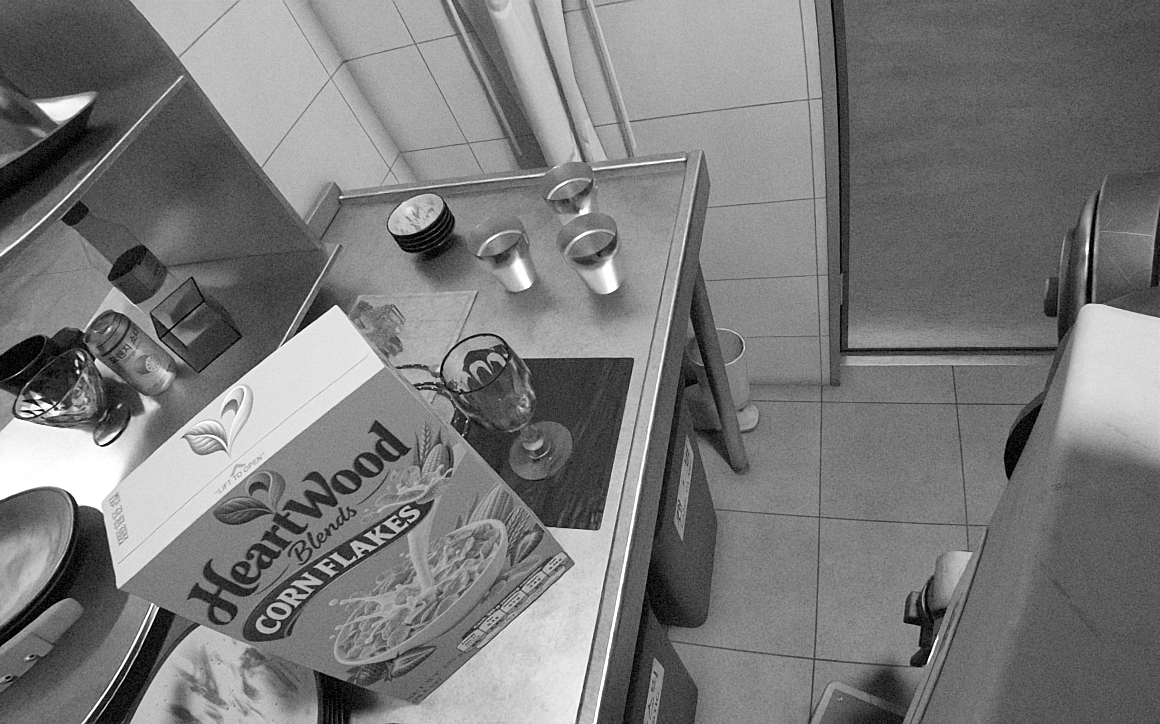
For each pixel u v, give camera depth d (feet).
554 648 1.805
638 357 2.329
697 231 2.714
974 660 0.422
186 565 1.075
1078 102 3.178
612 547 1.879
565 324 2.528
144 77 2.292
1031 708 0.322
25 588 2.216
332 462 1.165
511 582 1.764
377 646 1.544
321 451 1.137
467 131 3.844
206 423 1.170
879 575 4.303
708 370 3.940
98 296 9.888
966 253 4.261
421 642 1.651
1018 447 0.661
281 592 1.254
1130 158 3.365
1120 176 0.649
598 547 1.945
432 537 1.453
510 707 1.741
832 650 4.115
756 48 3.086
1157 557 0.345
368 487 1.252
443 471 1.359
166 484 1.109
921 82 3.353
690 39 3.116
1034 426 0.579
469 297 2.769
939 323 4.873
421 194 3.020
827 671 4.049
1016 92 3.237
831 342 4.783
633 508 1.930
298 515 1.180
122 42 2.174
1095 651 0.328
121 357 2.508
